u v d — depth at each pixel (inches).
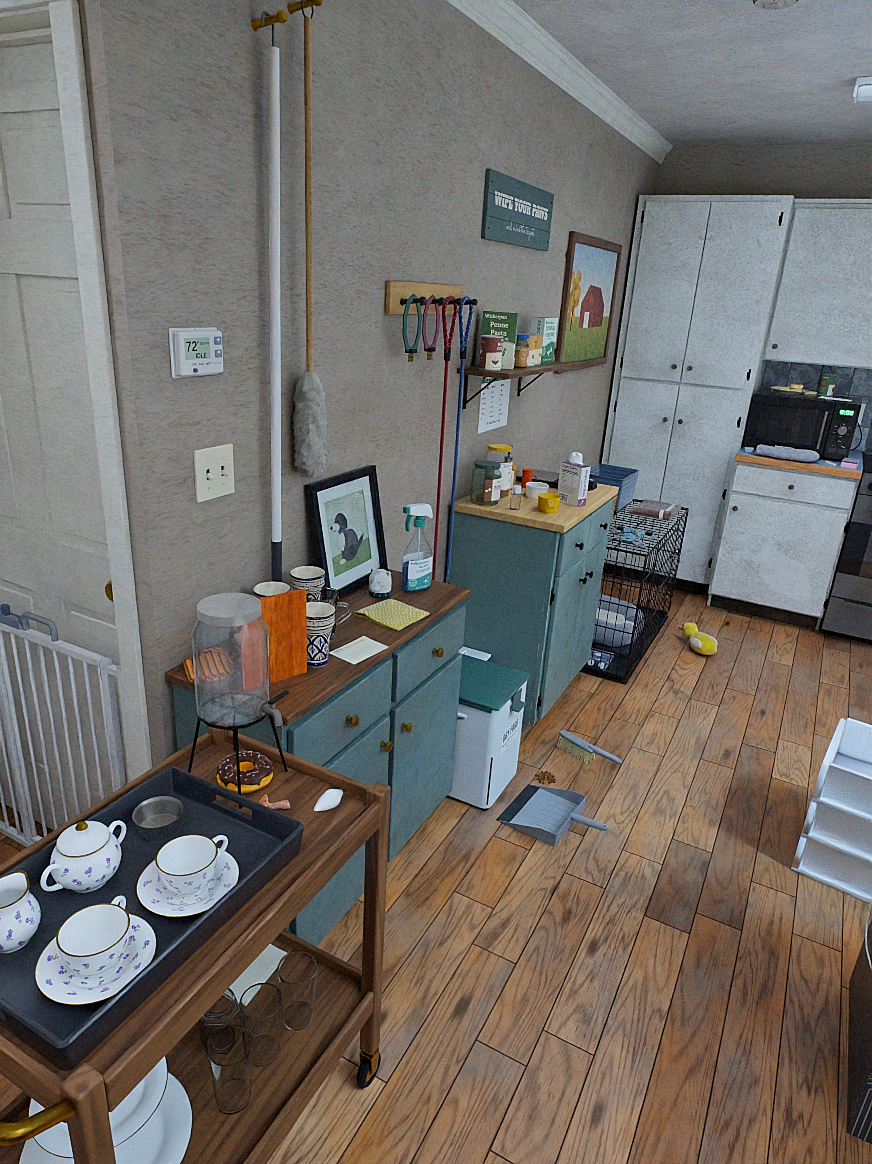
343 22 67.60
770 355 158.34
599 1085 65.58
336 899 74.99
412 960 76.61
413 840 93.25
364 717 71.64
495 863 90.33
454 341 100.01
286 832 49.23
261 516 72.77
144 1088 47.45
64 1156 43.24
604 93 123.79
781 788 107.94
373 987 59.62
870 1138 62.08
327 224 71.82
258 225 63.90
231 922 43.56
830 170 154.41
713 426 162.52
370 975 59.31
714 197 150.31
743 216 148.25
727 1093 65.59
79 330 63.06
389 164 78.47
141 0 50.00
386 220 80.21
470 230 97.13
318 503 78.57
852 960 79.91
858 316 148.99
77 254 54.09
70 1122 33.41
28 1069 34.02
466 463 111.97
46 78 56.48
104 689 71.11
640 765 111.22
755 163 160.14
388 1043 68.07
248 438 68.68
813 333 153.47
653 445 169.74
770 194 160.53
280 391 68.45
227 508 68.28
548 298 126.42
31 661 76.66
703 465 165.92
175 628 65.80
